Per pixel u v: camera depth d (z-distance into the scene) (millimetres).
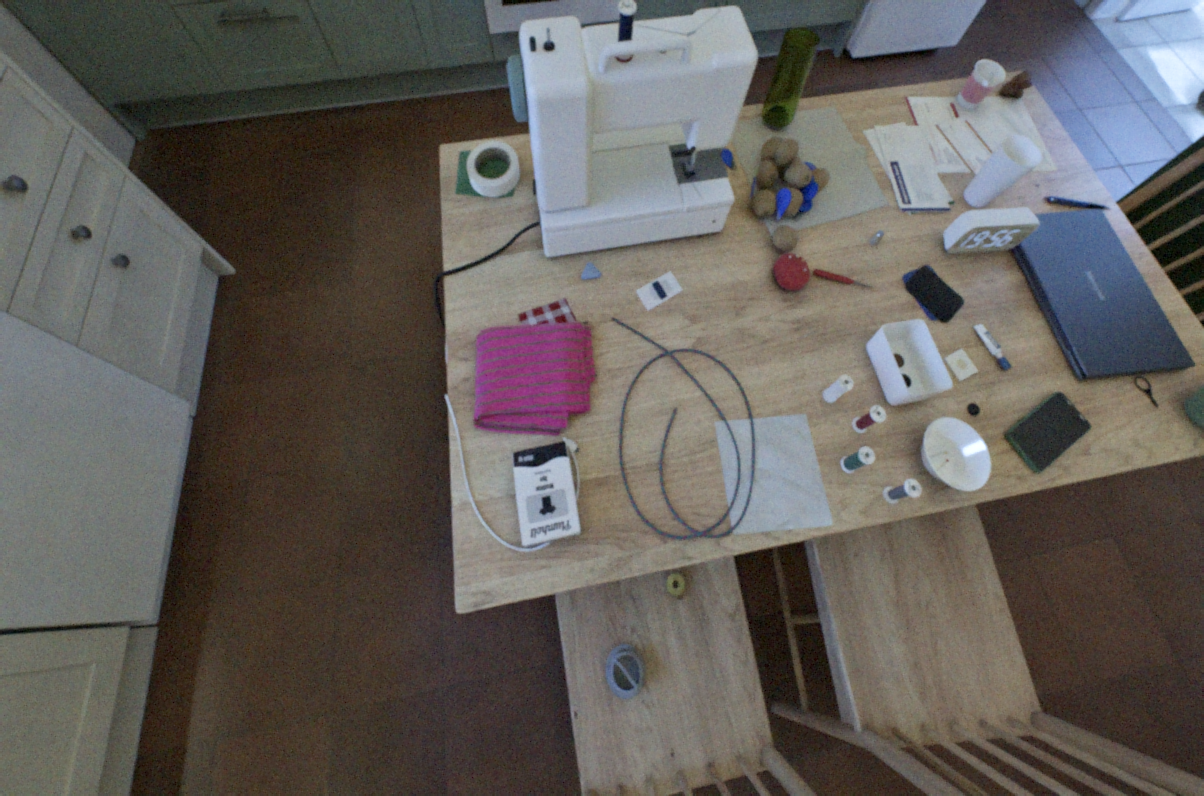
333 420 1509
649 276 828
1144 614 1339
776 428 728
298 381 1556
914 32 2076
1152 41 2278
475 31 1808
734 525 670
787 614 1133
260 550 1362
